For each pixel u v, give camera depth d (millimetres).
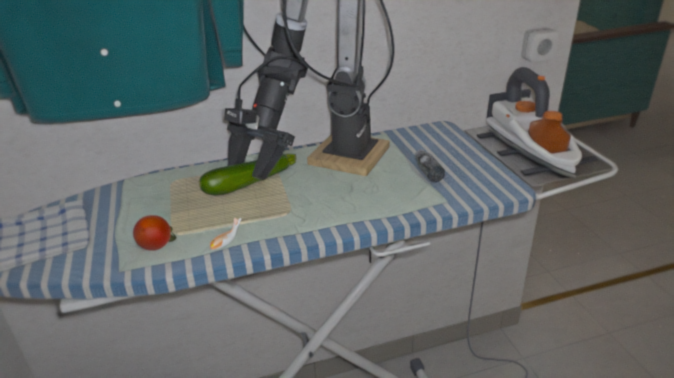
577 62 2753
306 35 1154
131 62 932
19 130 1075
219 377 1581
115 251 880
